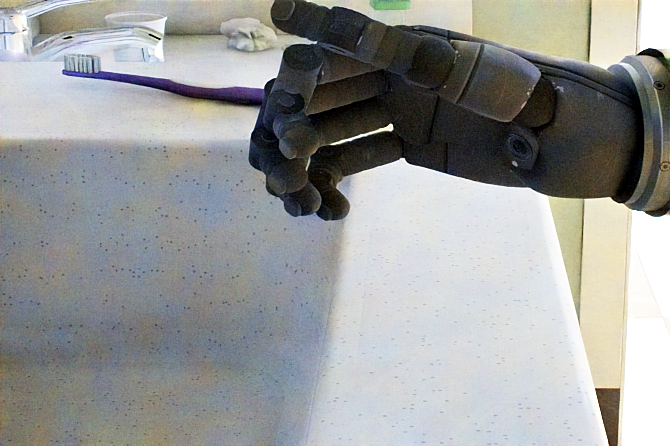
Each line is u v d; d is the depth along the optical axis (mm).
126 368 895
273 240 908
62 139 904
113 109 968
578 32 2099
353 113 563
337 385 579
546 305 657
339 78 539
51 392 865
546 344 617
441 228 752
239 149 903
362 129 566
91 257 911
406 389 576
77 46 1578
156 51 1585
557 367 596
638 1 2081
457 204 788
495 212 776
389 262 706
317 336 880
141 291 913
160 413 843
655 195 547
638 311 2805
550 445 533
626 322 2216
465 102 532
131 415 841
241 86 1027
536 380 584
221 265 912
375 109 566
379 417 553
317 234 891
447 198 798
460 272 694
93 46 1579
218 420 831
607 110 538
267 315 911
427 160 575
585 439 538
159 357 908
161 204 907
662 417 2390
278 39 2071
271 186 521
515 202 792
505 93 529
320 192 549
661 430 2347
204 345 914
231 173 905
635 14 2086
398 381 583
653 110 539
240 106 977
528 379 585
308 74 527
